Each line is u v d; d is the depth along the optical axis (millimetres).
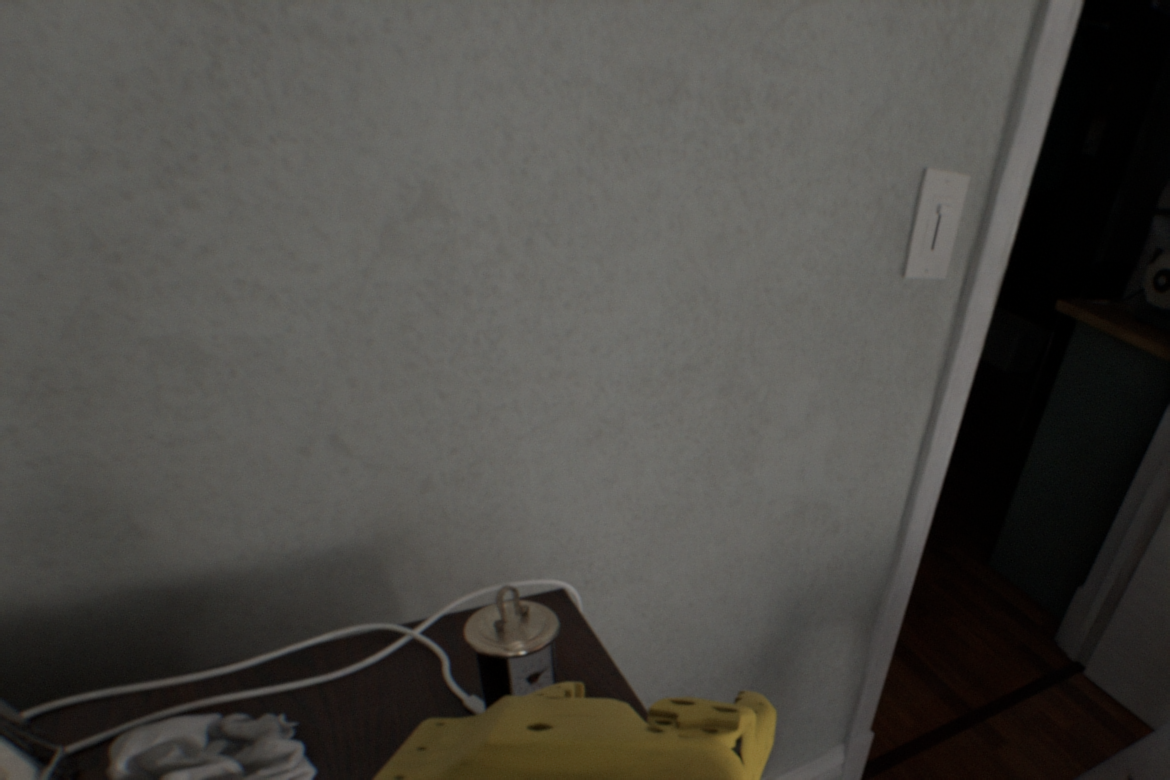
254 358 535
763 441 880
